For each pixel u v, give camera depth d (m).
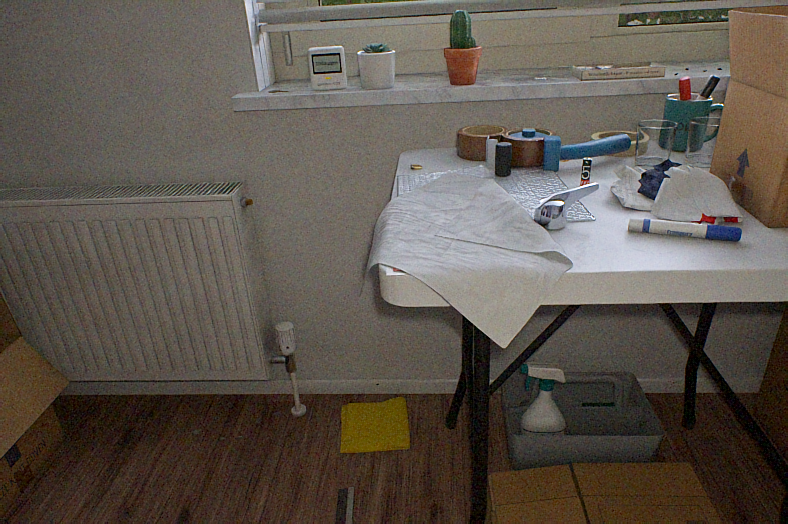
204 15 1.151
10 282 1.318
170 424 1.508
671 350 1.463
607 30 1.271
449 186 0.936
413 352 1.514
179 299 1.316
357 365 1.545
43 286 1.324
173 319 1.346
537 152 0.991
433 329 1.476
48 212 1.232
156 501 1.279
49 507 1.280
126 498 1.291
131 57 1.199
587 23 1.254
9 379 1.253
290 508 1.243
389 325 1.478
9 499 1.281
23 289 1.325
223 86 1.216
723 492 1.221
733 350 1.452
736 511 1.176
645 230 0.734
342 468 1.338
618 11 1.156
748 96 0.778
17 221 1.247
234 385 1.593
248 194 1.289
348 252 1.385
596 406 1.424
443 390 1.558
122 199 1.208
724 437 1.363
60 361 1.427
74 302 1.340
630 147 1.043
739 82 0.803
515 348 1.489
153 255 1.264
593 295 0.663
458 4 1.169
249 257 1.287
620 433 1.364
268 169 1.297
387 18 1.203
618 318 1.428
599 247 0.707
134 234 1.245
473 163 1.063
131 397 1.620
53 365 1.428
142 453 1.417
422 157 1.118
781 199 0.713
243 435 1.456
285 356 1.425
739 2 1.136
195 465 1.372
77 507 1.276
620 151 1.015
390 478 1.304
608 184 0.917
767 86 0.727
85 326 1.371
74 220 1.238
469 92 1.135
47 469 1.385
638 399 1.374
